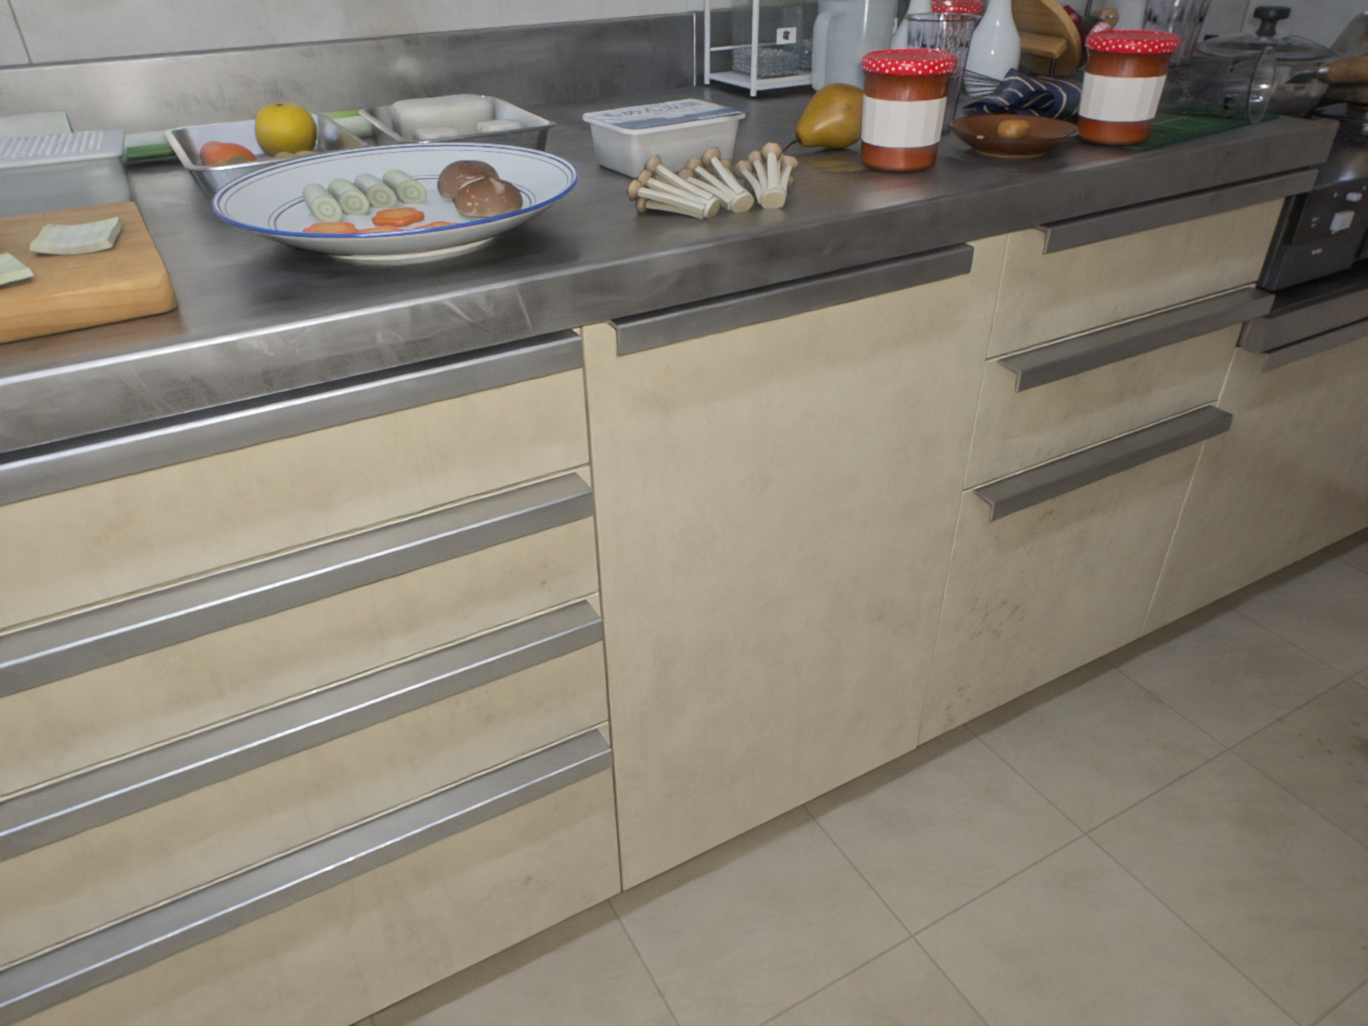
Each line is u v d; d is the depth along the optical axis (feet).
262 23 3.442
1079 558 4.133
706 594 3.065
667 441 2.682
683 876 4.034
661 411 2.621
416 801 2.870
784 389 2.806
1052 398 3.484
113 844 2.423
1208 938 3.751
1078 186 2.874
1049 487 3.553
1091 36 3.033
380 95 3.698
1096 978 3.622
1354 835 4.143
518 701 2.882
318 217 2.455
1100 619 4.502
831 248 2.515
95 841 2.393
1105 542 4.177
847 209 2.543
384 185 2.529
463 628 2.644
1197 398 3.980
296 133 3.101
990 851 4.110
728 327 2.457
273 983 2.944
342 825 2.772
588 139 3.406
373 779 2.746
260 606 2.182
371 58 3.622
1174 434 3.837
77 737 2.235
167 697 2.300
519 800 2.930
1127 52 2.938
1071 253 3.153
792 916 3.867
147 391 1.855
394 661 2.594
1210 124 3.379
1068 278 3.206
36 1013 2.557
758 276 2.442
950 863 4.063
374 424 2.225
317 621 2.404
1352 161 3.982
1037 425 3.518
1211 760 4.514
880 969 3.669
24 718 2.150
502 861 3.200
